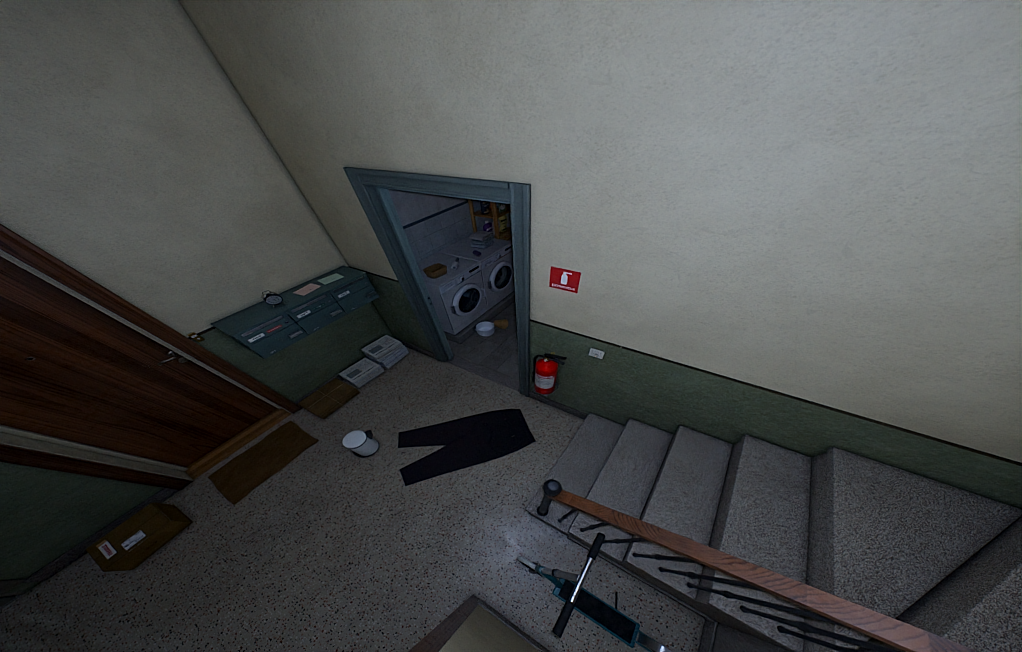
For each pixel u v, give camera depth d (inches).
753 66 26.84
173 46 53.03
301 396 110.10
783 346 46.34
